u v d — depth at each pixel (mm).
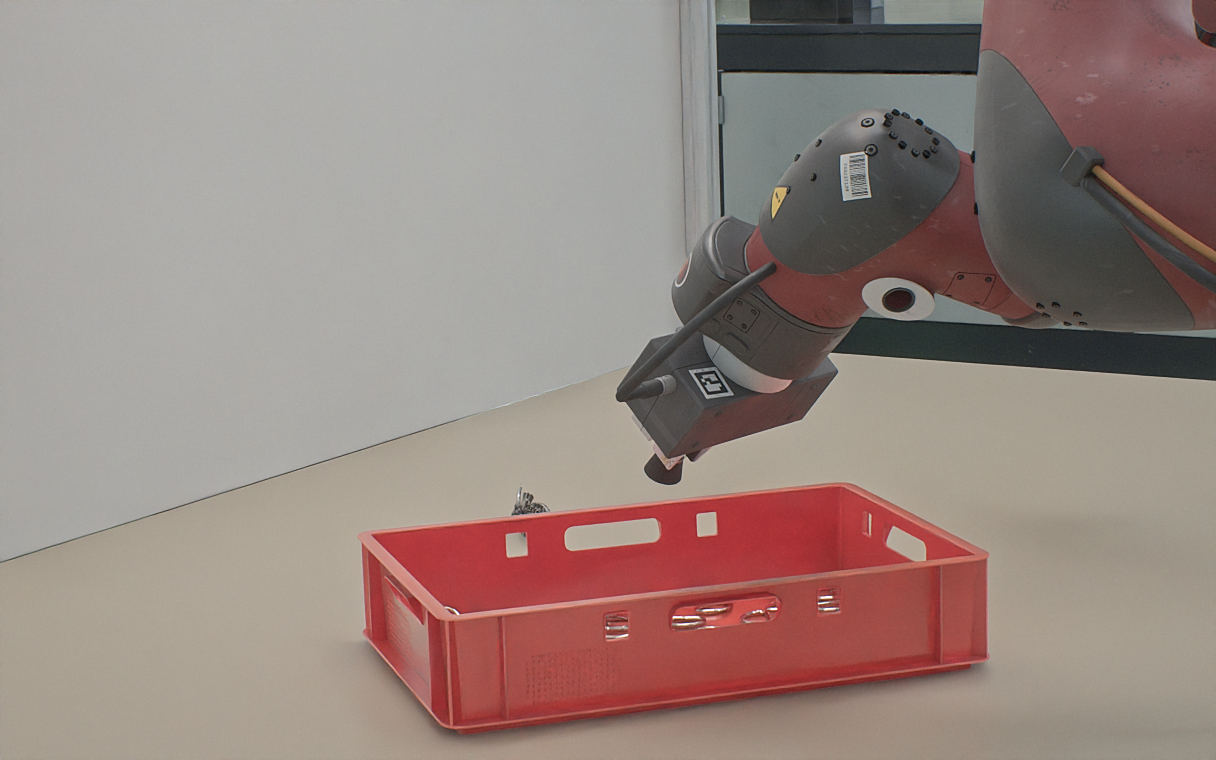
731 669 1656
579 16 2728
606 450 2426
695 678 1650
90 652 1812
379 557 1738
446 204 2552
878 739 1574
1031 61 1273
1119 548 2007
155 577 2013
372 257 2458
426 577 1821
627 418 2572
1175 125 1225
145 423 2207
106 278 2155
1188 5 1304
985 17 1323
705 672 1651
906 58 5492
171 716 1662
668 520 1871
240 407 2311
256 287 2318
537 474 2334
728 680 1657
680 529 1875
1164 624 1797
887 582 1678
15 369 2073
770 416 1675
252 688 1717
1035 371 2752
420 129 2507
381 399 2485
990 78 1296
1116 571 1940
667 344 1556
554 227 2716
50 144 2088
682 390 1607
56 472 2121
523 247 2670
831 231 1524
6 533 2077
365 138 2436
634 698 1640
